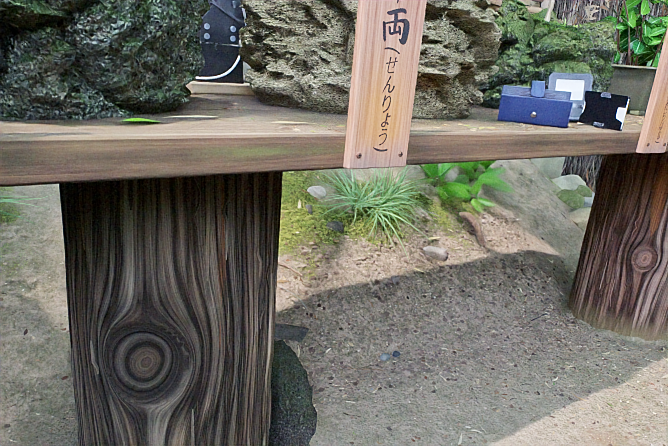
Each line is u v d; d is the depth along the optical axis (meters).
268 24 0.797
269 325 0.858
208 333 0.758
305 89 0.797
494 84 1.167
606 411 1.330
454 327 1.679
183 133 0.522
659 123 0.979
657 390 1.442
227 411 0.823
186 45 0.667
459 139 0.720
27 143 0.439
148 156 0.497
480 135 0.740
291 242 1.673
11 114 0.510
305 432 1.056
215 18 0.948
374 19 0.574
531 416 1.284
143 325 0.717
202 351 0.759
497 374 1.449
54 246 1.433
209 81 0.970
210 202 0.698
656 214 1.584
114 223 0.685
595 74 1.152
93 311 0.743
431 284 1.769
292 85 0.805
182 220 0.687
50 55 0.500
